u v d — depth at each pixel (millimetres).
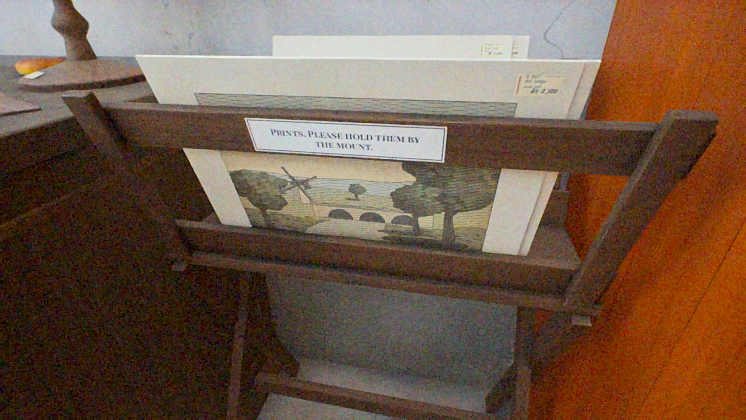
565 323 497
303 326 1137
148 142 427
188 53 801
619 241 374
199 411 778
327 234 507
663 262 416
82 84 577
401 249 478
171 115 392
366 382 1122
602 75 634
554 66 295
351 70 331
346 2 690
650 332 428
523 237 442
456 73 314
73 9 600
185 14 762
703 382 340
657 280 424
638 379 443
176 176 645
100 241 511
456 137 343
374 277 515
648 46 491
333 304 1066
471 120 332
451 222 443
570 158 335
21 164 388
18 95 548
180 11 762
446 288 497
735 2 345
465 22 665
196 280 612
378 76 330
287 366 1059
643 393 431
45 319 447
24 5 828
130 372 585
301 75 344
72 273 475
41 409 452
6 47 889
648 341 430
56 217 449
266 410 1047
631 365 461
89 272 499
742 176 318
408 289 511
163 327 648
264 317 1045
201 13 755
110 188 518
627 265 492
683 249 385
